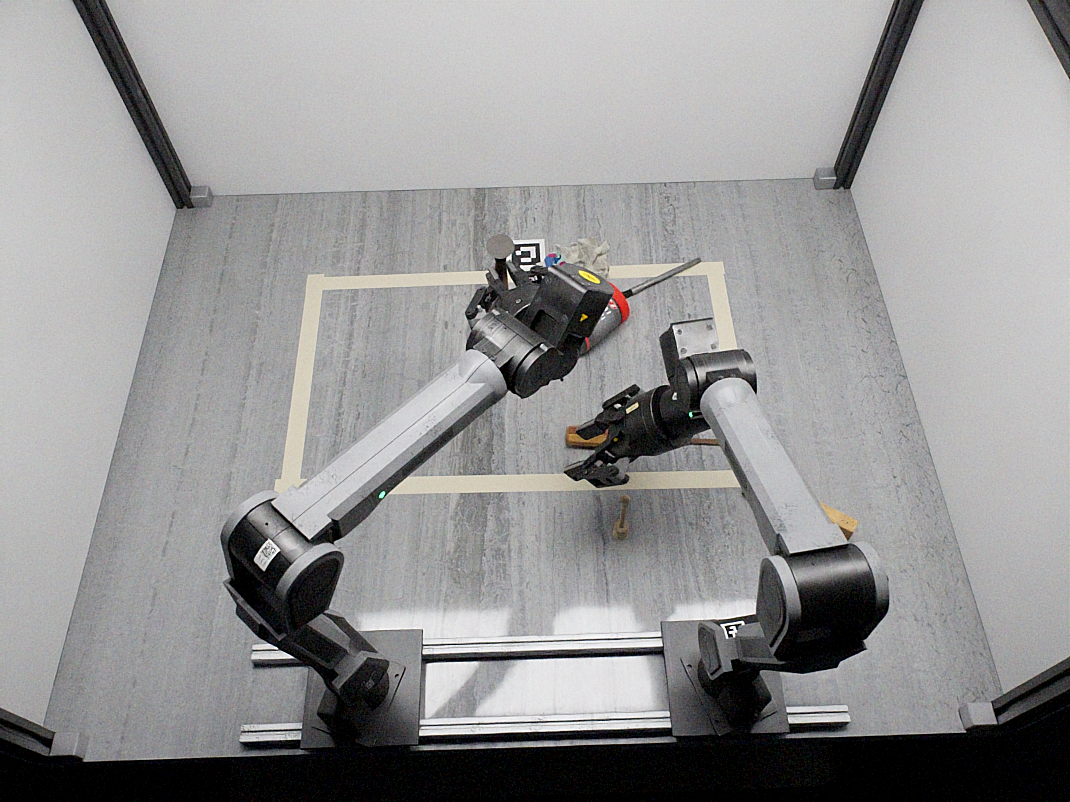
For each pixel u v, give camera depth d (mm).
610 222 1497
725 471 1242
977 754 1371
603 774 1666
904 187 1312
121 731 1064
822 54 1333
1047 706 947
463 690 1085
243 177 1507
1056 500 953
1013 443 1035
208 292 1426
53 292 1122
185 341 1374
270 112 1394
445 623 1130
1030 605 1010
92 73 1241
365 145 1456
